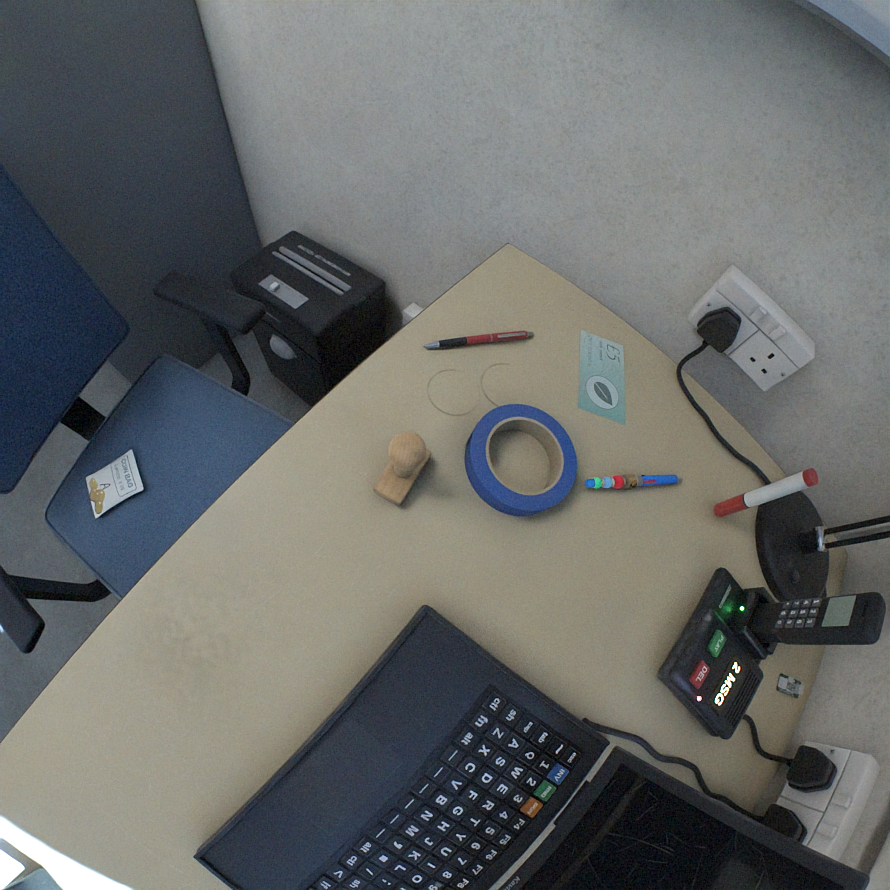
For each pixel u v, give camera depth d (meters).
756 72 0.135
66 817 0.244
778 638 0.230
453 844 0.237
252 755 0.282
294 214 0.849
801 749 0.201
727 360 0.383
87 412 0.709
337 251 0.864
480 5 0.244
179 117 0.594
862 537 0.228
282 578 0.334
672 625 0.310
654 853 0.155
